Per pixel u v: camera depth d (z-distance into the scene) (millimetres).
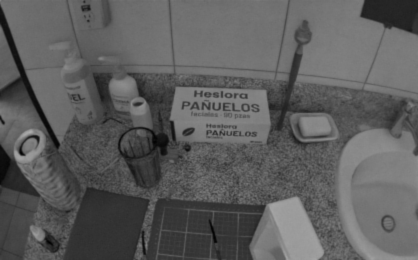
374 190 722
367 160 646
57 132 925
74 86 597
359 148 644
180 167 628
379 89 671
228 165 633
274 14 556
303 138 679
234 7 553
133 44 640
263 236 429
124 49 651
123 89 636
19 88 2090
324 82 681
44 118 865
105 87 723
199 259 493
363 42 573
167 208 560
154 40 629
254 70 678
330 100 698
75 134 685
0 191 1397
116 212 547
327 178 610
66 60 566
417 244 594
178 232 527
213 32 605
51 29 600
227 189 594
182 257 495
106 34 618
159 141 583
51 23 586
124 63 685
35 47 641
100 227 523
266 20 570
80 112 661
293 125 705
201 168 627
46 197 476
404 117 615
